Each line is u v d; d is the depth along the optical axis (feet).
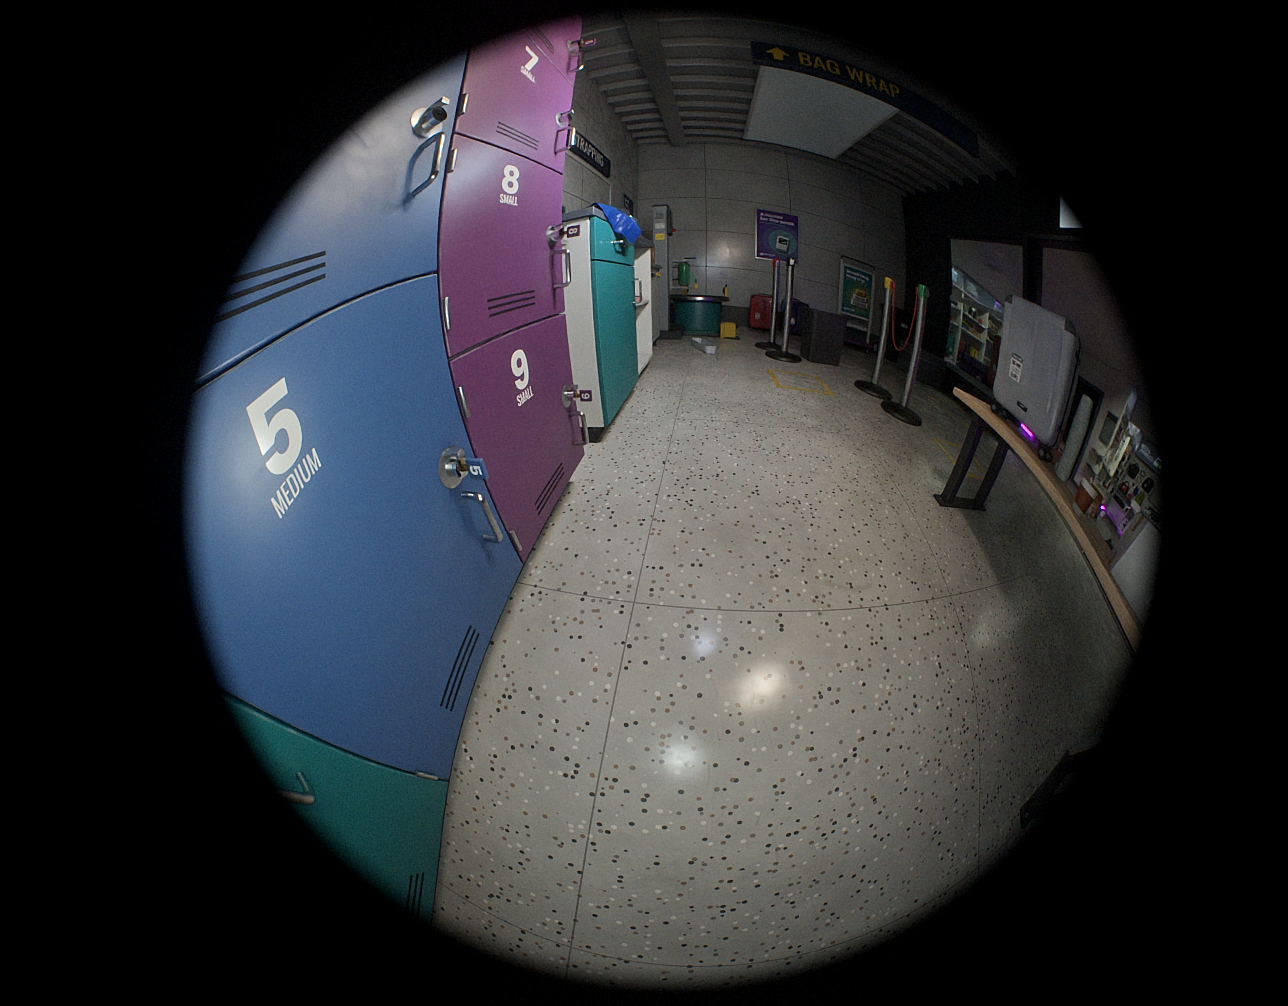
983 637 1.371
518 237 1.127
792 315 10.811
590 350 3.001
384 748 0.367
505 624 1.888
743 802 0.976
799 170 6.194
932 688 1.250
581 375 3.200
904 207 5.377
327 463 0.431
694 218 9.292
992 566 1.953
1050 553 1.670
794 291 11.064
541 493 2.101
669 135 4.953
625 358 3.992
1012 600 1.495
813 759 1.134
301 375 0.223
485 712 1.327
